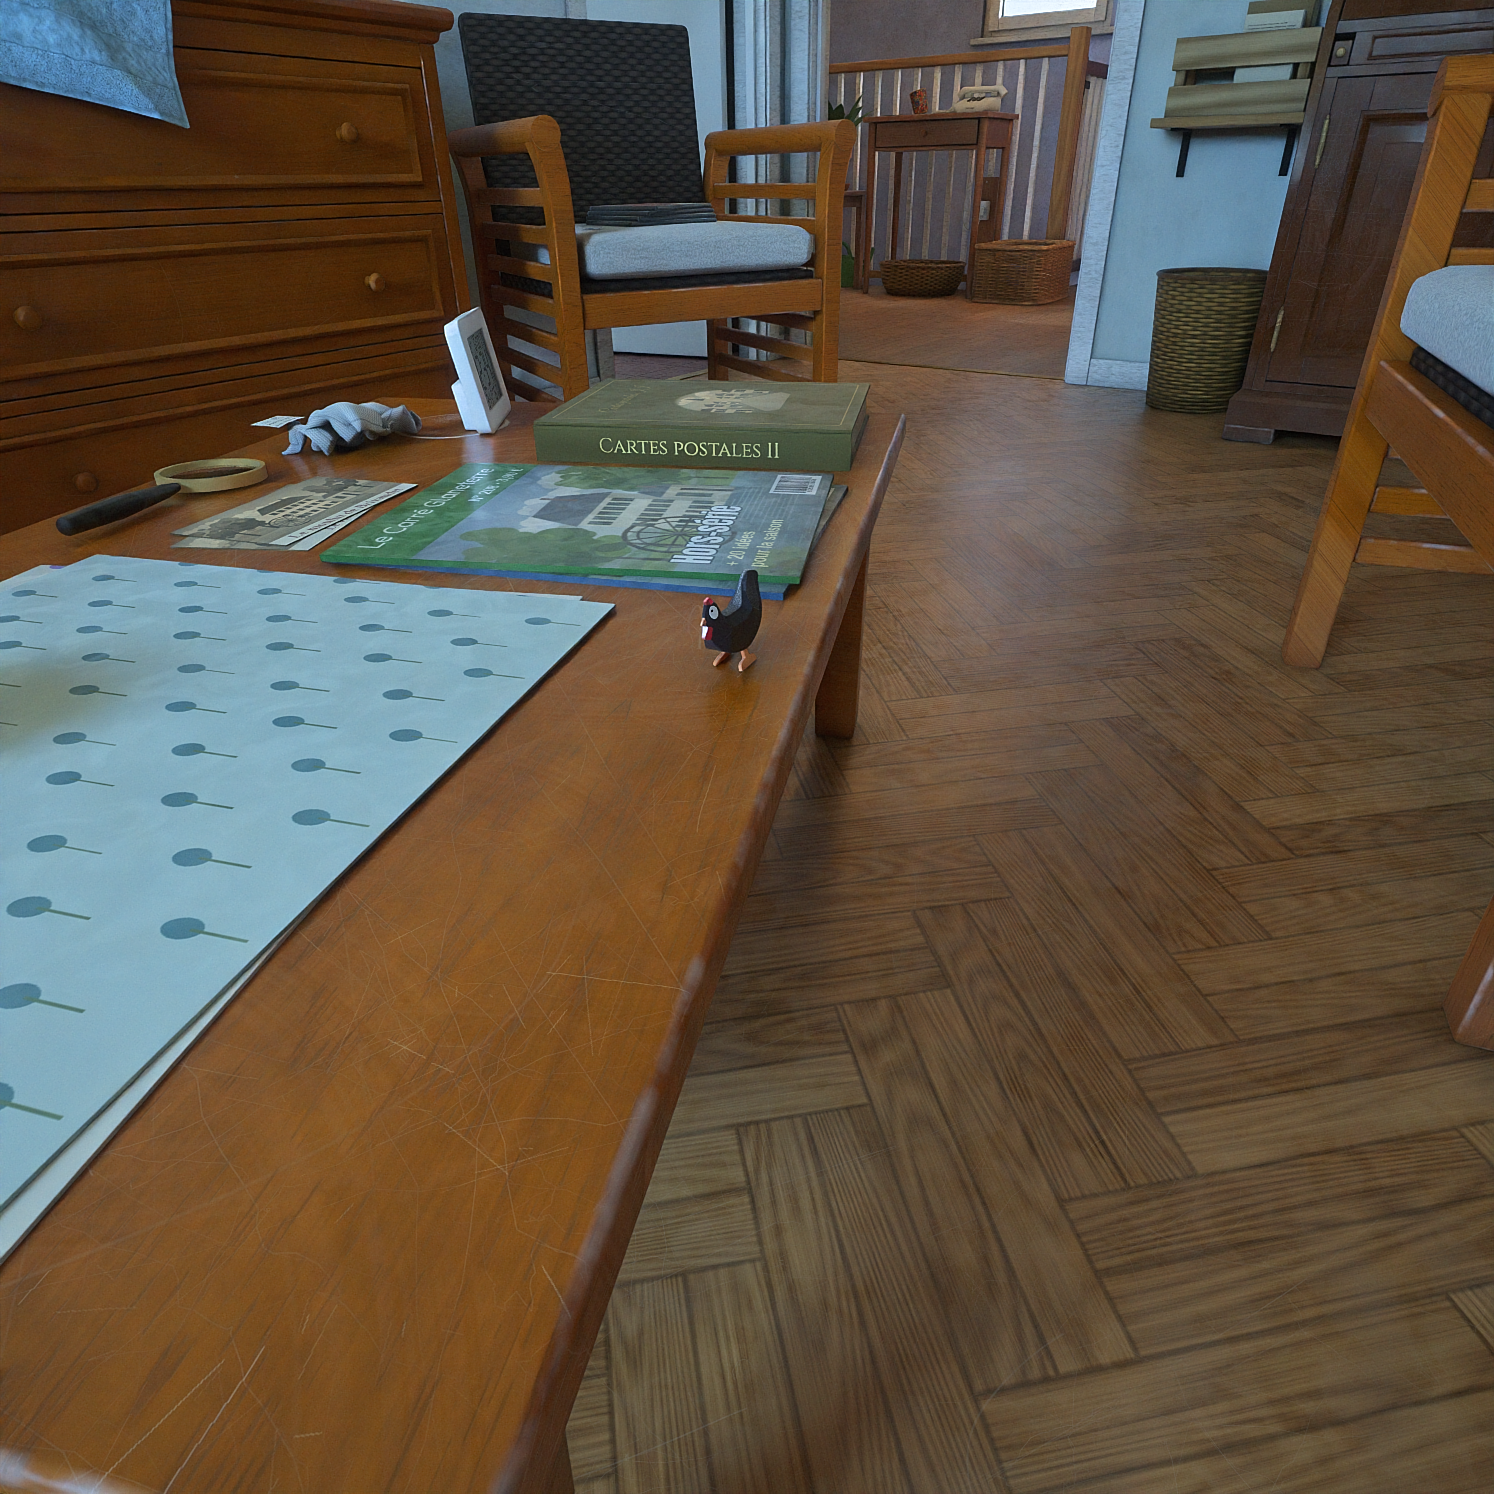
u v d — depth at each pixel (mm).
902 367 2983
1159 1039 661
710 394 847
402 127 1463
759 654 454
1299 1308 504
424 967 276
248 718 400
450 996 266
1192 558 1480
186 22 1196
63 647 465
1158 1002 690
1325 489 1788
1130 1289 514
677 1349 490
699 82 2786
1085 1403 466
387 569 561
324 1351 186
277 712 405
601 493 663
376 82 1408
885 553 1518
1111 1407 465
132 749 380
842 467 734
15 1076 241
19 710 409
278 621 489
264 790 353
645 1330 499
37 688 427
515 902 301
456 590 523
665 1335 496
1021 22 5159
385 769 364
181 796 350
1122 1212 552
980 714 1062
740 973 721
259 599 515
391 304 1527
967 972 719
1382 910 773
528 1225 208
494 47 1846
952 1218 550
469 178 1876
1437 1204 553
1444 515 1036
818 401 814
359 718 399
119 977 270
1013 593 1366
